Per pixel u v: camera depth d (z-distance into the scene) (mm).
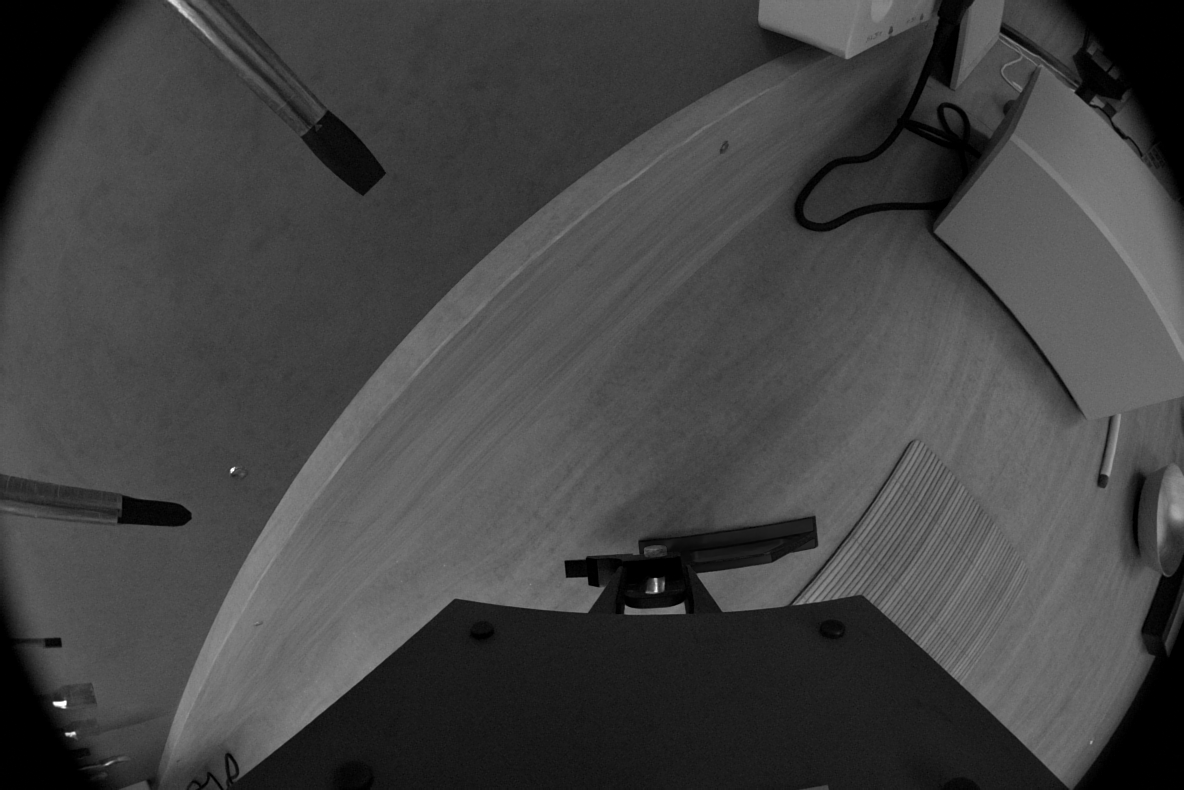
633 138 124
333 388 115
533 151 102
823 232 219
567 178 122
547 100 89
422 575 230
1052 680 89
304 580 155
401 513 190
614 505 212
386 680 52
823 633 59
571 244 129
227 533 109
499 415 192
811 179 224
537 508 223
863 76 157
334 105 52
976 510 150
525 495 226
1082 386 117
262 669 186
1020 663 108
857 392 192
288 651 202
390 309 112
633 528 207
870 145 226
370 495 153
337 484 128
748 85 122
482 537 226
